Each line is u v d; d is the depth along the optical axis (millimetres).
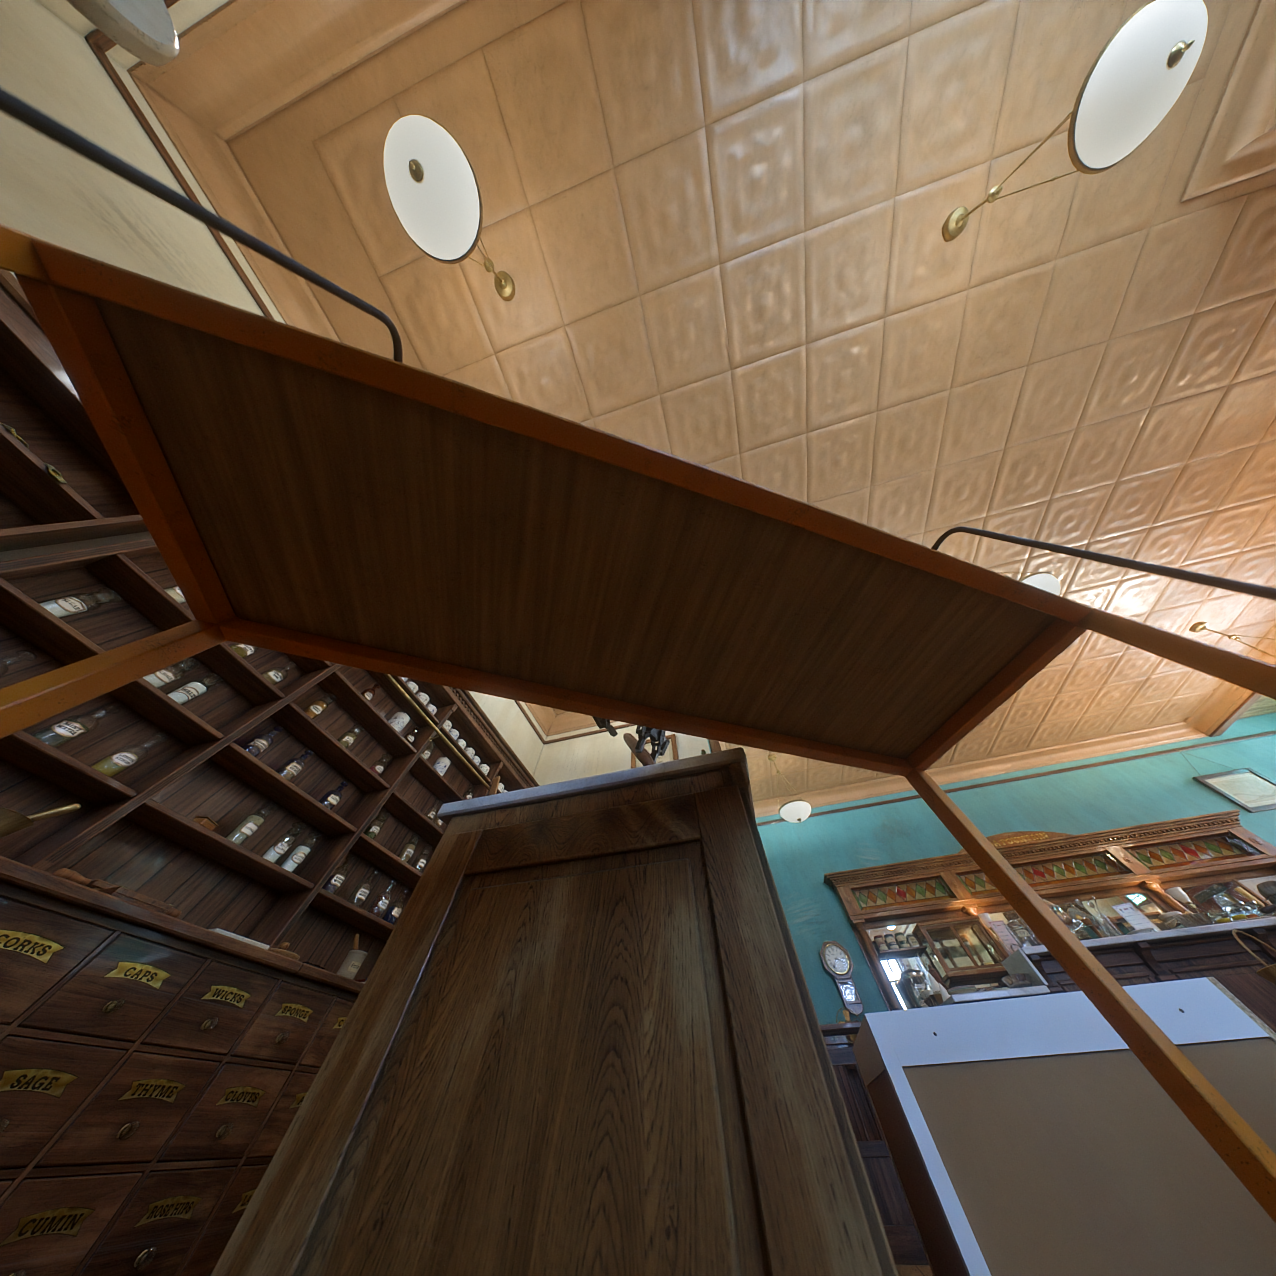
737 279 2203
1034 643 476
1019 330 2356
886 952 3647
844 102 1815
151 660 358
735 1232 221
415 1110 307
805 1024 287
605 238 2088
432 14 1643
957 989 1803
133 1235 775
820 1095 254
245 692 1487
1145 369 2489
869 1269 196
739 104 1814
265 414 317
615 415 2612
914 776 600
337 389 307
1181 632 3863
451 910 470
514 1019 345
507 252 2114
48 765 955
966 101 1818
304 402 312
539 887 459
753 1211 226
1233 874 3478
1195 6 1147
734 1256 212
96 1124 768
